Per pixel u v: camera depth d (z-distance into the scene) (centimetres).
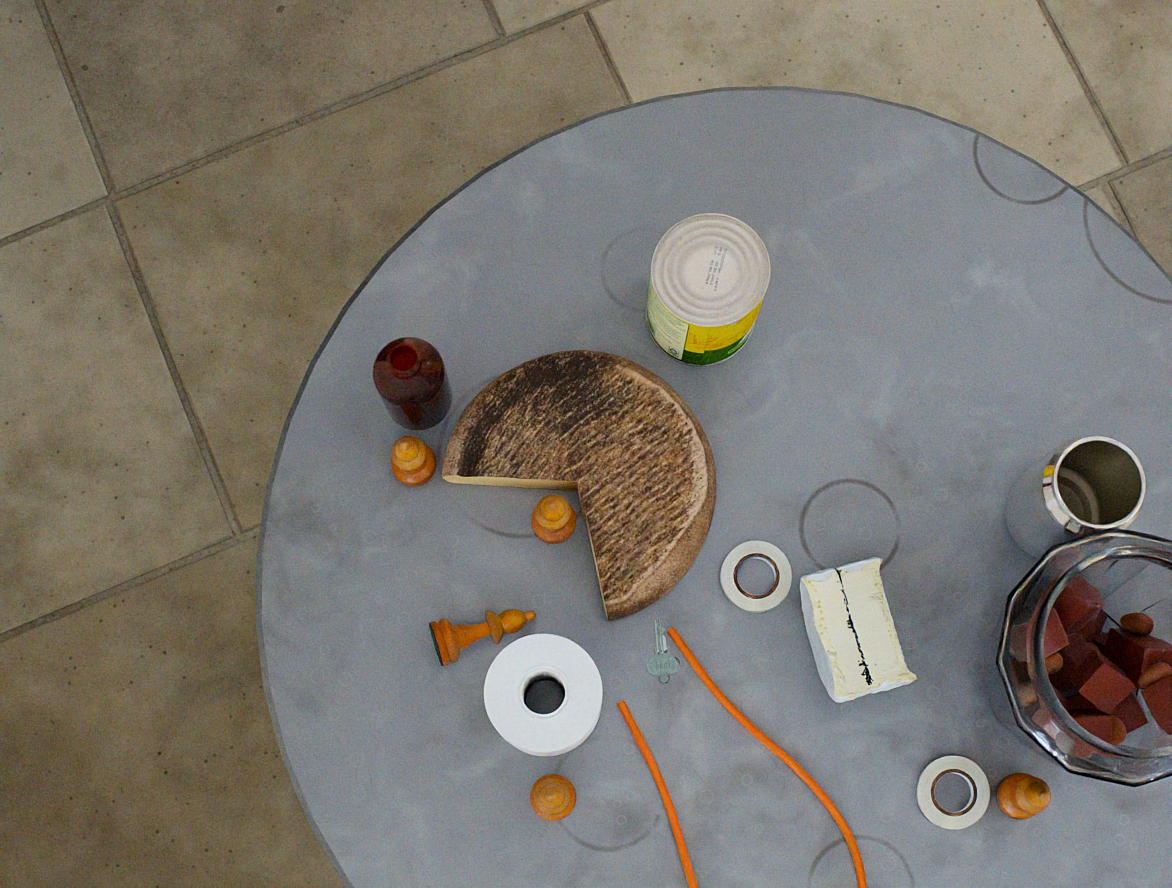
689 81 208.6
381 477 123.4
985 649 120.8
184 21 210.6
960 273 126.0
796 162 127.7
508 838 118.5
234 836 192.1
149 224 205.6
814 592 116.2
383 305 125.8
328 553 122.4
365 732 120.0
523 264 126.3
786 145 127.9
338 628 121.4
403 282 126.1
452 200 127.3
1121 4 210.3
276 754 193.8
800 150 127.8
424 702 120.3
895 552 122.1
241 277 204.3
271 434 200.7
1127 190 205.7
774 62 209.0
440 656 118.3
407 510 122.9
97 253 205.0
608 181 127.5
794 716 120.0
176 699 195.0
